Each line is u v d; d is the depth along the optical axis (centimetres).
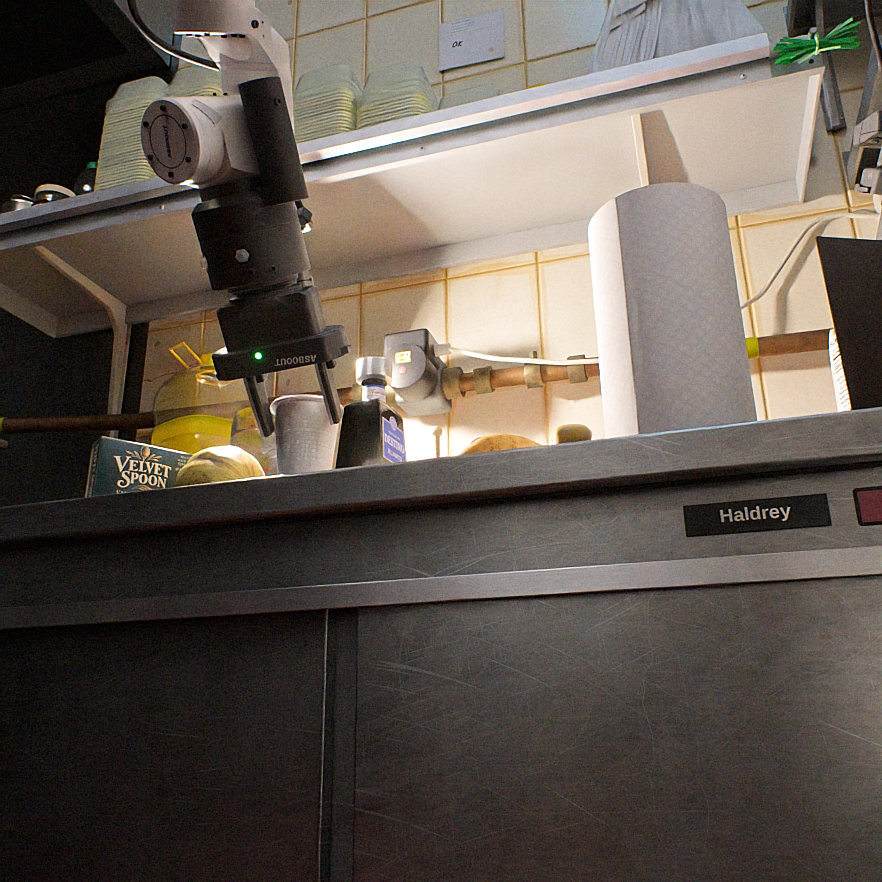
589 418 122.5
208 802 69.4
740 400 65.6
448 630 65.5
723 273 69.5
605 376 70.8
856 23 93.7
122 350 152.8
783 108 108.6
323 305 143.8
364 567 69.0
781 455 59.1
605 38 137.0
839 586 58.0
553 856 58.1
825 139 125.0
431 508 68.5
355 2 164.7
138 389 150.6
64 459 150.8
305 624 71.8
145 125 65.4
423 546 68.0
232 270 69.1
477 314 133.9
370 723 65.1
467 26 152.5
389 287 140.8
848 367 64.2
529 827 59.2
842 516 59.0
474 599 65.0
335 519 71.2
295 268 70.7
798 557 58.7
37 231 127.1
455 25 153.5
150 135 65.8
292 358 72.7
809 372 114.9
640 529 63.1
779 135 113.6
